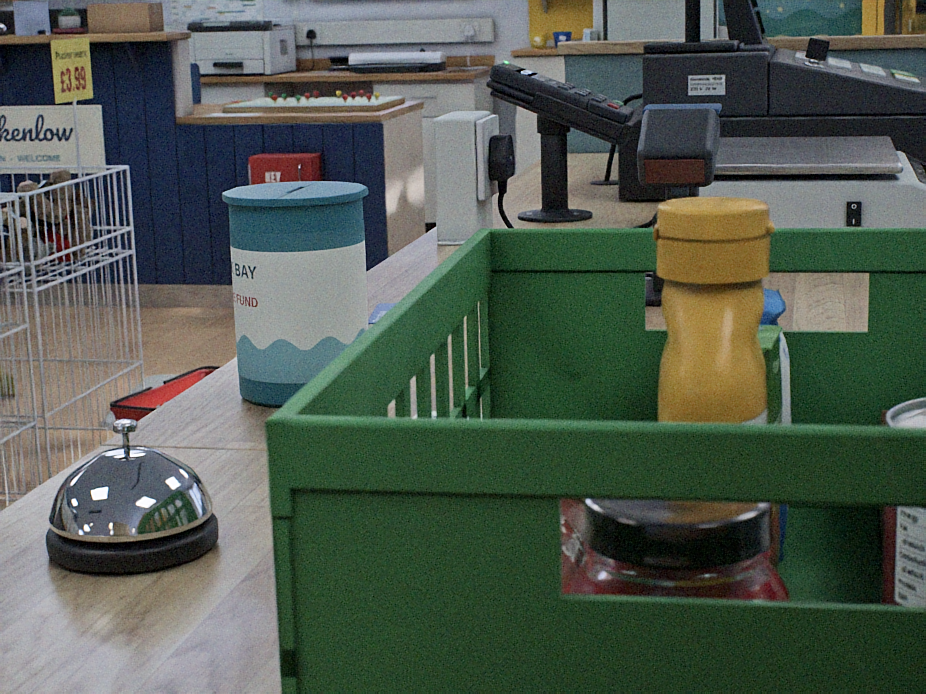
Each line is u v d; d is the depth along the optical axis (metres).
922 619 0.453
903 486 0.445
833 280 1.496
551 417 0.847
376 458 0.468
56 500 0.800
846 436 0.445
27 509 0.888
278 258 1.064
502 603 0.473
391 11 8.245
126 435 0.807
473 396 0.793
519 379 0.845
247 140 6.198
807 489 0.449
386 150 6.187
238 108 6.335
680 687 0.470
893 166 1.556
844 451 0.445
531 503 0.465
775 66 2.005
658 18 2.800
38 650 0.695
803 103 2.007
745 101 2.021
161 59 6.198
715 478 0.453
